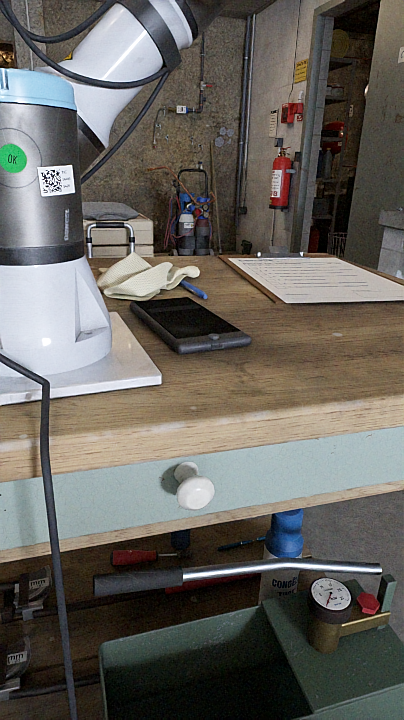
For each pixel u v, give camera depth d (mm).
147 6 419
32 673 797
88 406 343
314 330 516
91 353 386
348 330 520
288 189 4221
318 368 420
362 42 5208
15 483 371
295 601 745
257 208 5004
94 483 391
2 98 307
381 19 2838
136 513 415
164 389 372
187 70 4840
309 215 4235
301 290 663
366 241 3121
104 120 451
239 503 444
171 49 446
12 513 380
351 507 1471
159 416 332
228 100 5054
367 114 3031
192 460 410
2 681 745
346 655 666
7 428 312
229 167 5323
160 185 5186
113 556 989
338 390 380
